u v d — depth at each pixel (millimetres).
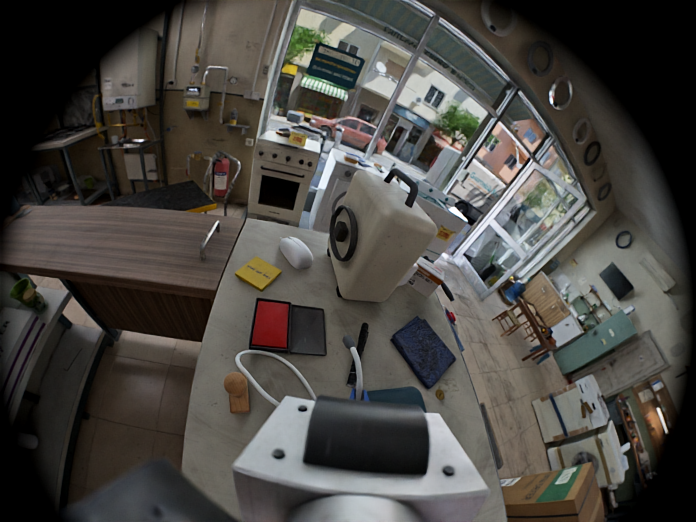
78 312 833
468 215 6622
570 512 425
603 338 2277
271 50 921
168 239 408
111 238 337
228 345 331
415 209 349
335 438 82
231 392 233
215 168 1633
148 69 661
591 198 2043
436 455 88
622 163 1083
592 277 2760
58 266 234
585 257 2897
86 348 677
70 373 567
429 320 575
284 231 575
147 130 1114
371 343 450
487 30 676
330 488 66
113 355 853
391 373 422
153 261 359
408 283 633
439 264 3115
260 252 489
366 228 360
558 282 3562
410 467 76
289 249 489
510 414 1780
